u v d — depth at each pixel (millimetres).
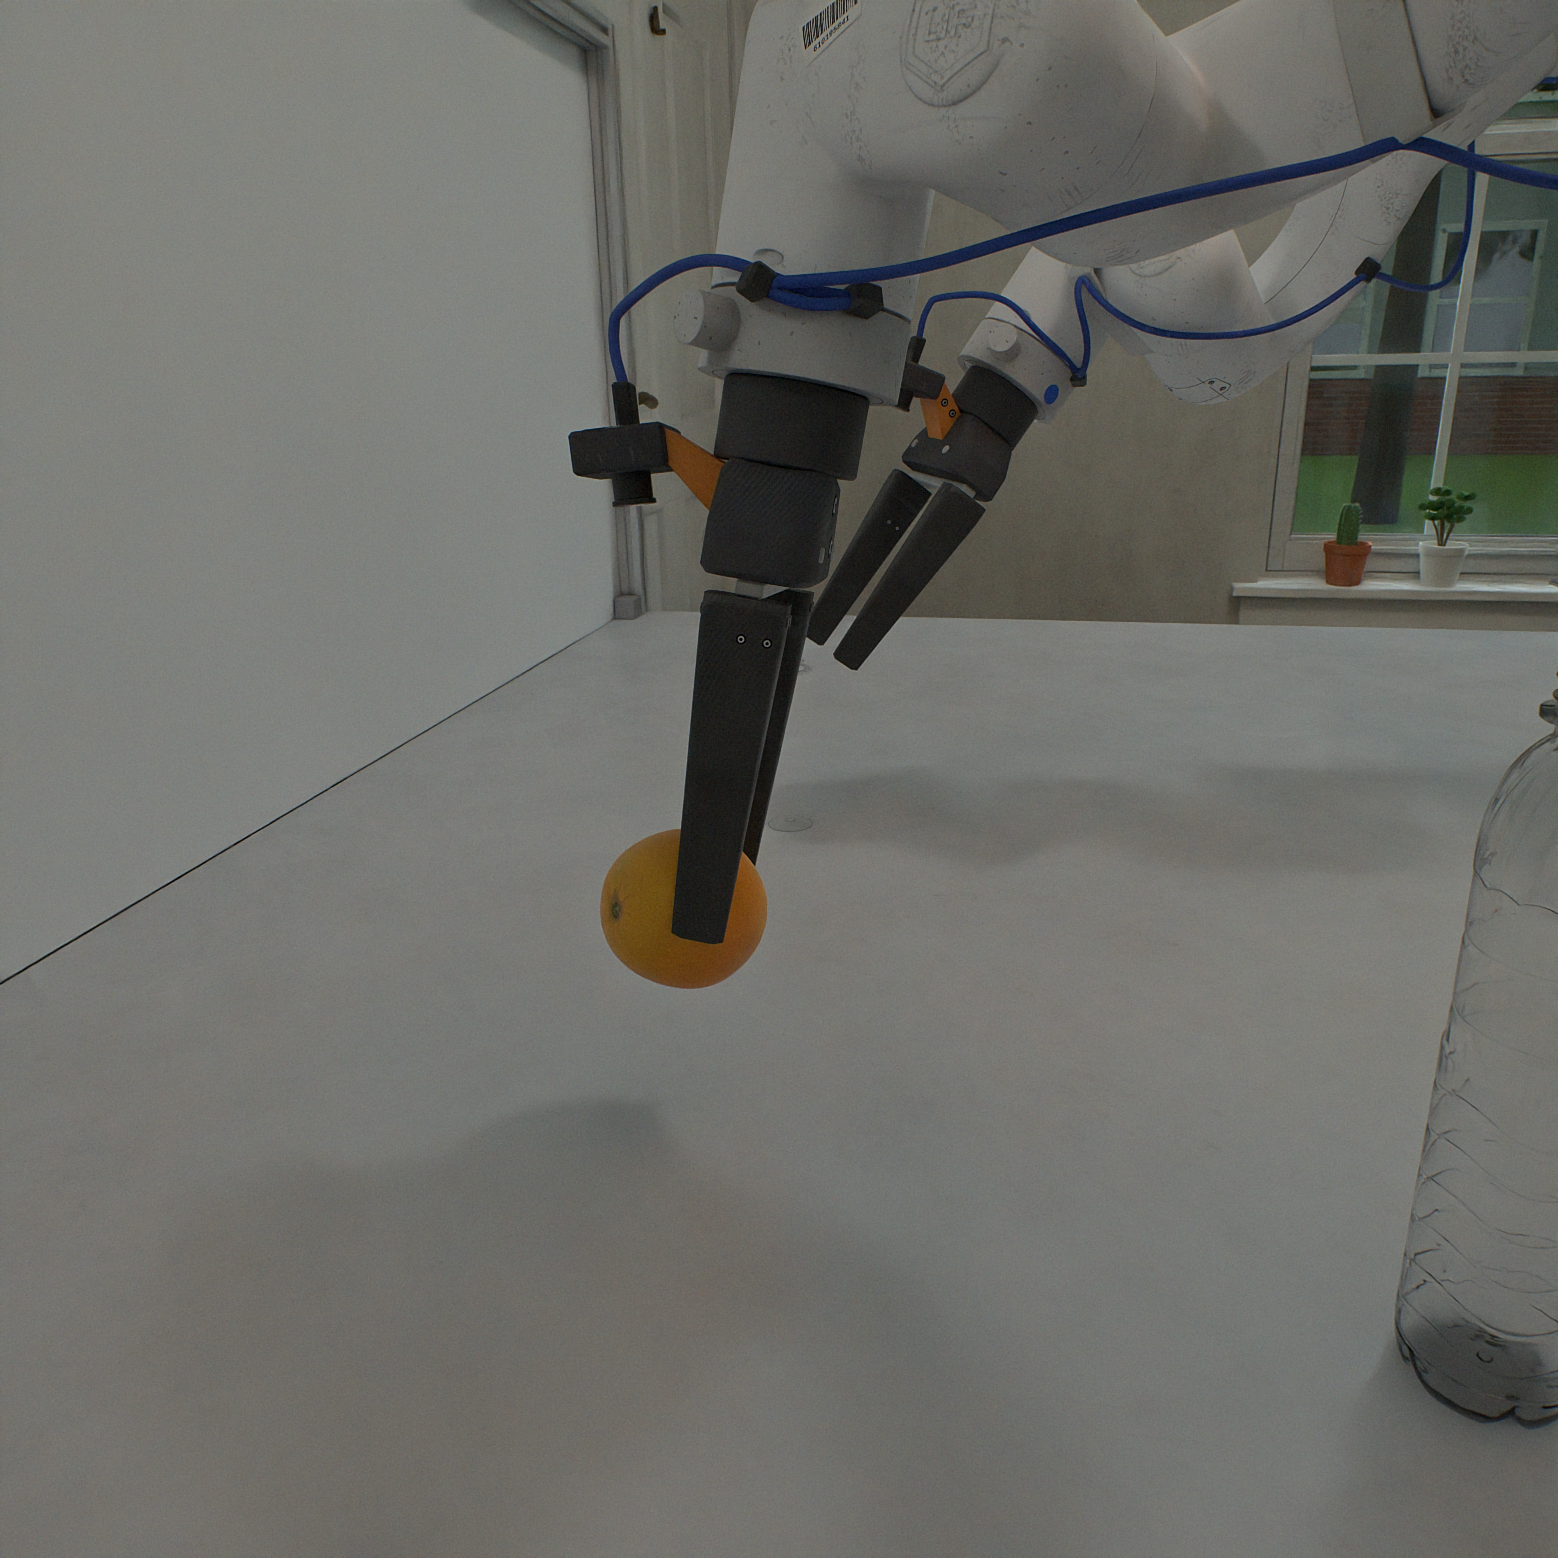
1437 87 358
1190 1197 474
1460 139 686
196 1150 516
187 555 787
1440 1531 339
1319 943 674
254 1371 401
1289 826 840
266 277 851
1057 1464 362
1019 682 1221
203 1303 431
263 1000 637
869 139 383
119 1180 498
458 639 1153
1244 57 411
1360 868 770
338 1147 516
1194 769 957
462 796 932
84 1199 487
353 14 937
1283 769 953
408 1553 339
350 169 943
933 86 354
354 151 947
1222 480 2355
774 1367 399
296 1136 524
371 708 1010
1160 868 776
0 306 640
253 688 859
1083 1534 340
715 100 2166
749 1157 504
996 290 2332
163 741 774
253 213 834
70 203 681
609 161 1412
